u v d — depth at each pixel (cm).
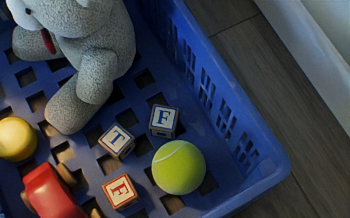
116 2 46.6
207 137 54.8
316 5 51.0
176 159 47.0
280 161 37.3
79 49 46.5
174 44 52.1
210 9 63.2
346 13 46.4
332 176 53.9
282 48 60.7
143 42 60.0
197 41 42.4
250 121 39.3
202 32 42.0
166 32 52.8
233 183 52.6
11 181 53.0
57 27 39.4
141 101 56.7
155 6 52.3
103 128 55.4
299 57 58.5
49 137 55.1
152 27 59.2
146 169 54.4
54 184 46.5
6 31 60.7
